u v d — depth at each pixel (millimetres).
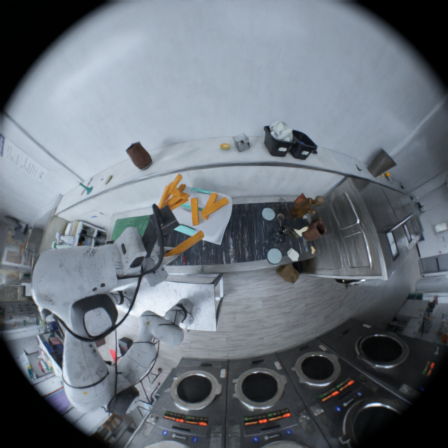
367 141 494
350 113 350
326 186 787
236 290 1494
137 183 581
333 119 448
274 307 1377
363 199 504
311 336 1114
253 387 659
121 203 733
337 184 746
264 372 696
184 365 835
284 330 1215
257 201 896
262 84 340
